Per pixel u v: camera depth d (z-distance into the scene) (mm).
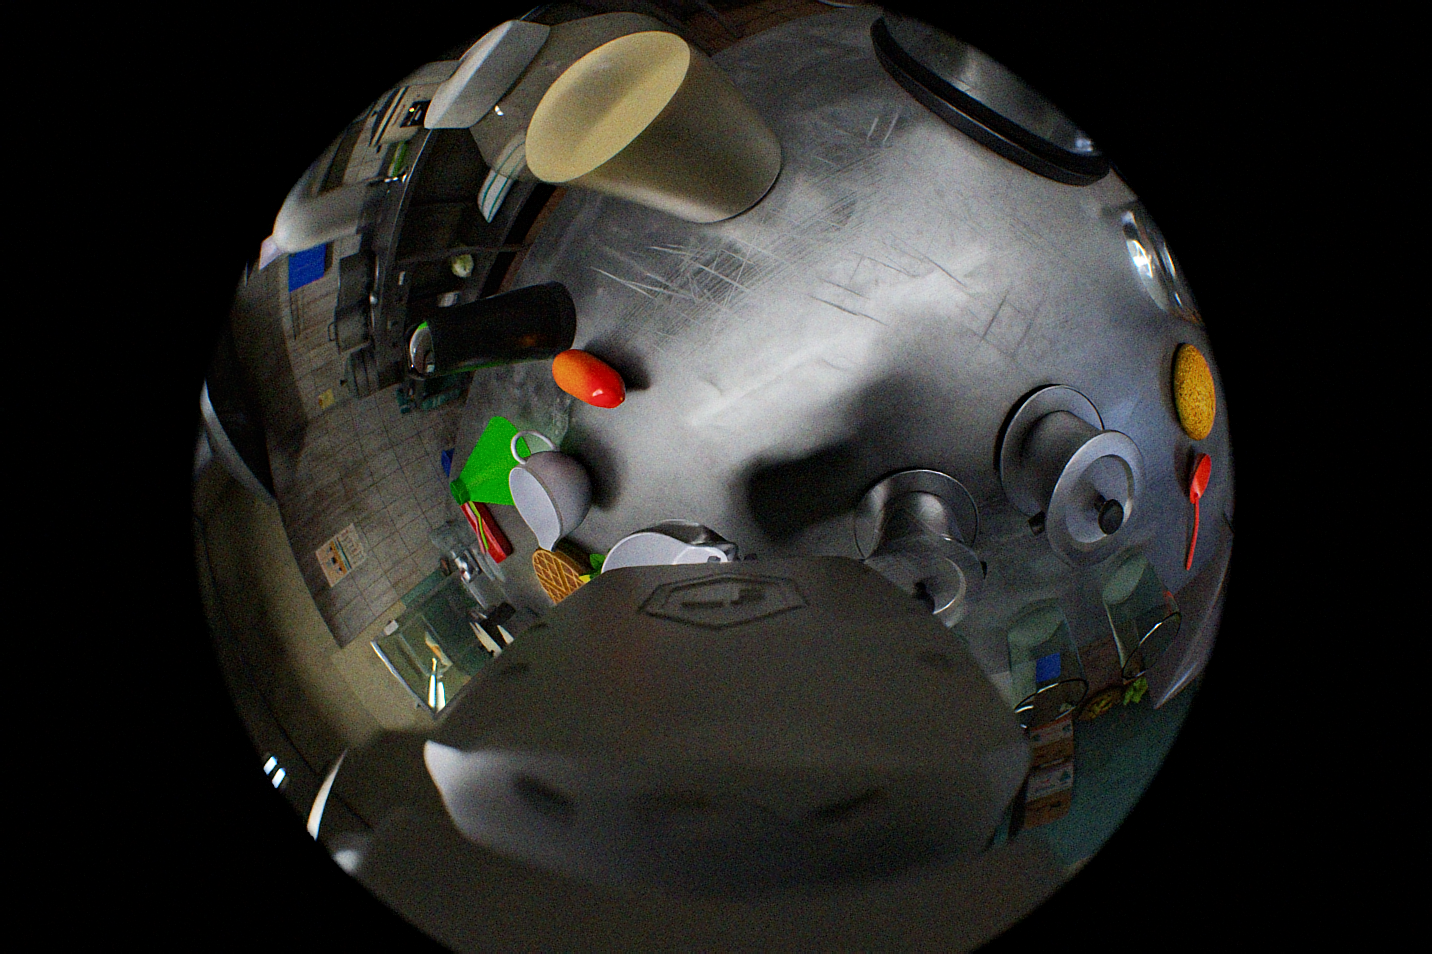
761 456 239
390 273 606
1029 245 81
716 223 165
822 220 139
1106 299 59
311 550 938
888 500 199
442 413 1991
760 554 286
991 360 132
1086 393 100
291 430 832
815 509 239
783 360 197
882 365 169
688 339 219
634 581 95
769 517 262
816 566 97
